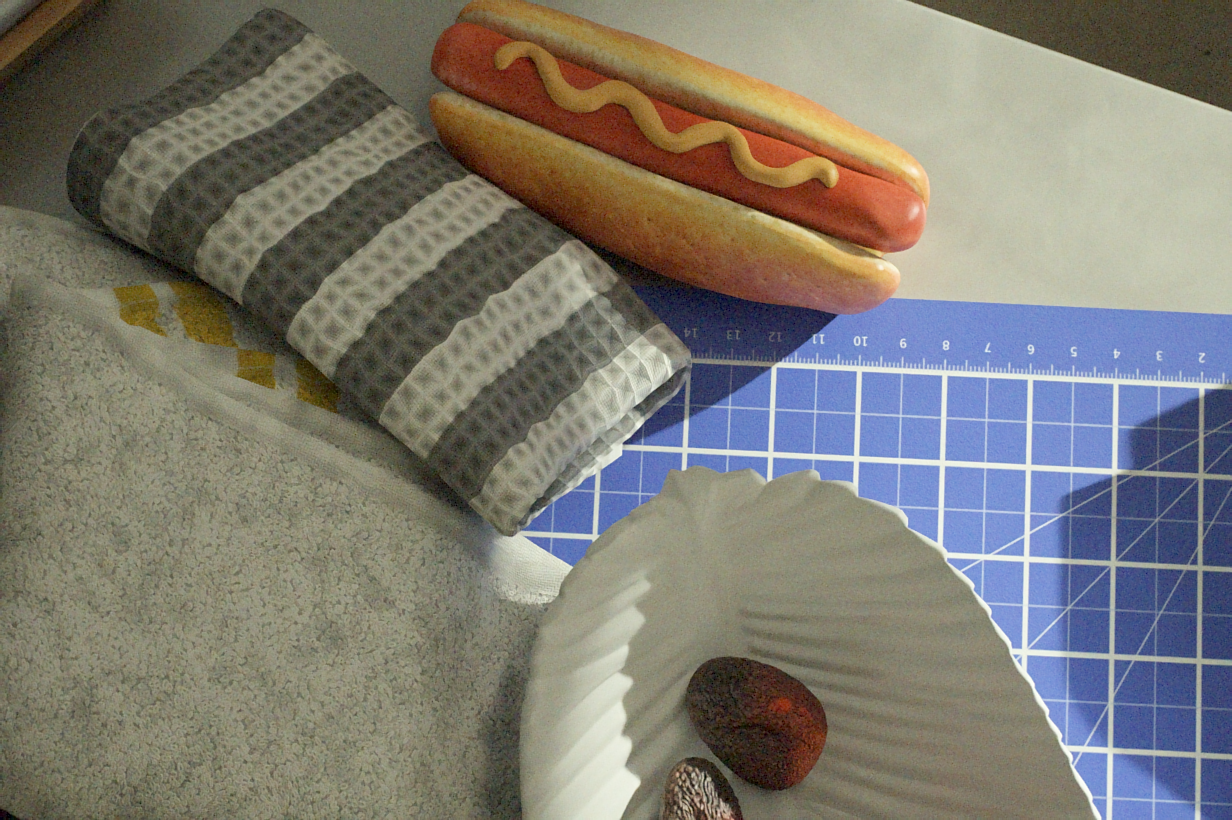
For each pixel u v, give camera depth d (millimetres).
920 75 1048
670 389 1017
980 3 1989
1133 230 1035
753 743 973
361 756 939
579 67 1004
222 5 1057
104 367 931
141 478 930
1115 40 1983
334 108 1013
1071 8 1988
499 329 973
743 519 967
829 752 988
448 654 965
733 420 1020
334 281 959
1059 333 1025
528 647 987
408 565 960
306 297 956
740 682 976
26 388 923
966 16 1988
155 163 971
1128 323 1025
